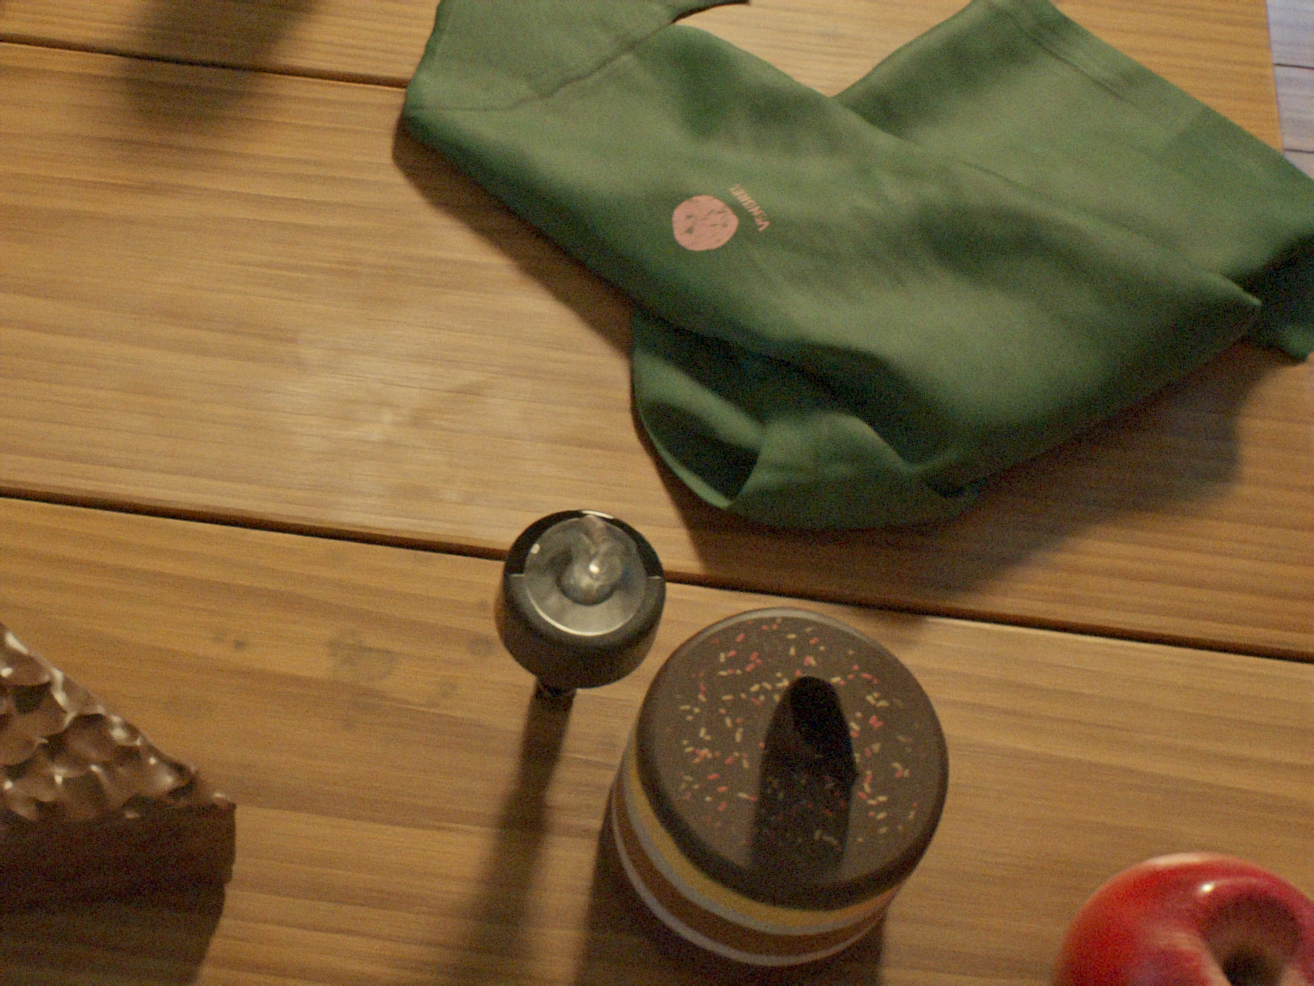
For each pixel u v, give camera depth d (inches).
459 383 30.89
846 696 25.38
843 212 31.04
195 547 29.52
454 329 31.34
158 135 32.99
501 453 30.33
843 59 33.95
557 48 33.84
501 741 28.20
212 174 32.65
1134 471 30.35
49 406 30.59
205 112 33.23
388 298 31.59
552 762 28.07
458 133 32.40
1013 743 28.29
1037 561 29.62
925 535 29.79
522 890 27.22
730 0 34.44
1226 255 30.76
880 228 30.82
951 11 34.46
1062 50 33.99
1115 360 29.89
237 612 29.05
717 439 30.41
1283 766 28.19
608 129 32.92
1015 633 29.09
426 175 32.70
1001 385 29.56
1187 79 33.85
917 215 30.86
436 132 32.51
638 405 30.58
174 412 30.58
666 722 25.17
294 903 27.09
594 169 31.95
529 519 29.82
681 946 26.34
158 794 24.96
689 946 26.23
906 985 26.70
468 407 30.69
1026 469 30.34
